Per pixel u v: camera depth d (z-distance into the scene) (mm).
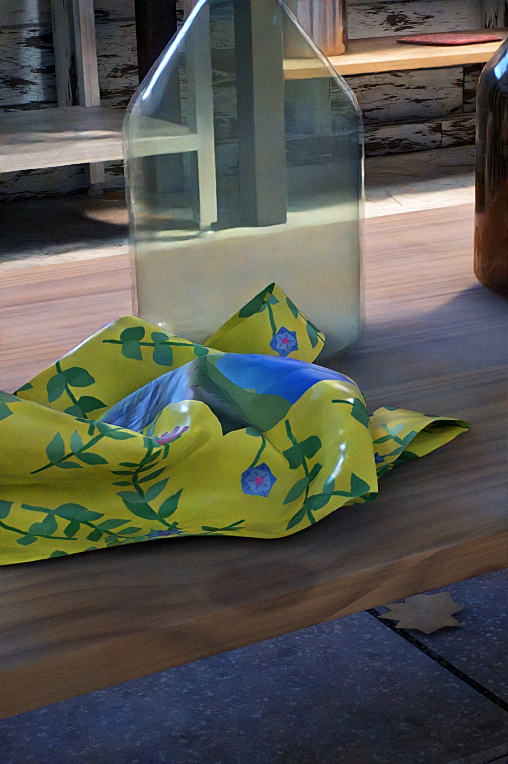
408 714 1048
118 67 3228
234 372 750
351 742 1016
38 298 1148
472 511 709
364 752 1003
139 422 751
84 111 2968
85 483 692
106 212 2937
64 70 3099
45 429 655
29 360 982
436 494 731
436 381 910
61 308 1115
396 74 3606
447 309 1077
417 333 1017
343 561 658
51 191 3119
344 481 680
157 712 1062
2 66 3093
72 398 827
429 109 3684
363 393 891
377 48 3063
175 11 3034
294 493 713
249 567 655
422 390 893
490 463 771
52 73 3154
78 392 828
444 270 1196
